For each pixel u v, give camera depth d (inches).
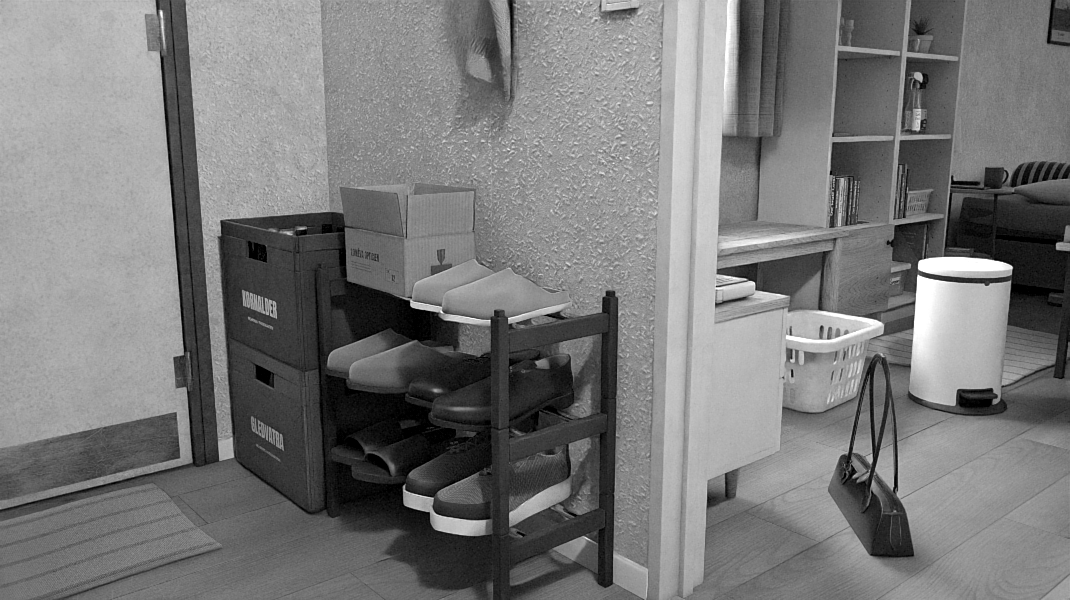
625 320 62.54
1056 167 187.75
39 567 68.23
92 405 81.53
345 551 71.33
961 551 71.49
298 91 89.69
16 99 73.95
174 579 66.99
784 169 136.34
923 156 158.94
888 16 140.33
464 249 69.56
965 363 104.21
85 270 79.39
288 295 75.03
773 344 76.70
